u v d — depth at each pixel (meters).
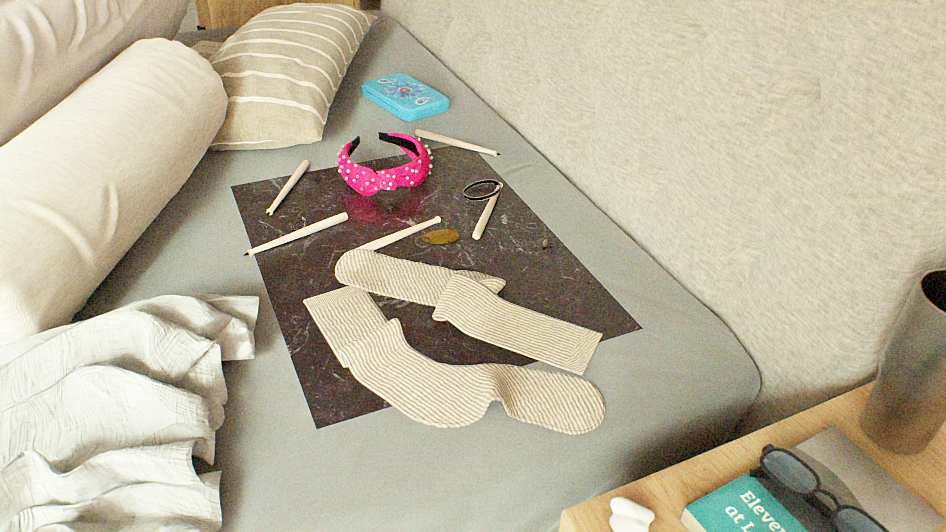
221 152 1.279
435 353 0.889
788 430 0.721
